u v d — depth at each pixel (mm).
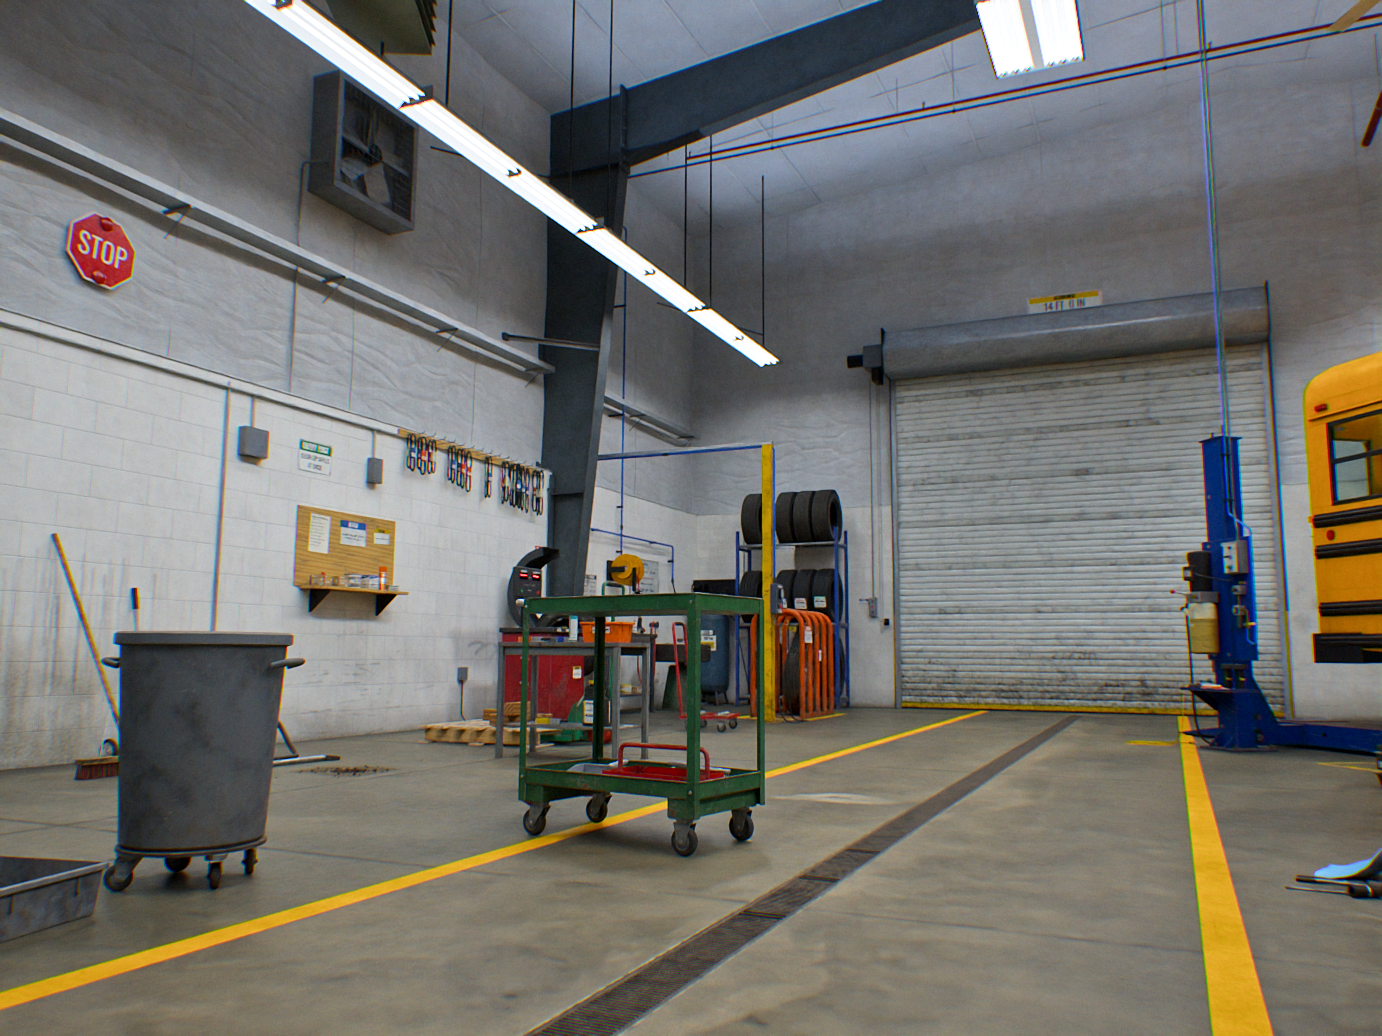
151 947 2431
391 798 4911
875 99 12394
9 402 6102
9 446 6089
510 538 10710
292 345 8284
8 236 6282
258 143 8097
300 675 8038
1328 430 7748
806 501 13531
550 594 11274
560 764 4160
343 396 8819
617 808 4643
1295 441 12125
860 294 14556
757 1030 1922
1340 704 11503
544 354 11733
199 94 7619
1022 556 13024
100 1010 2005
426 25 6977
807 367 14748
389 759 6673
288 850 3620
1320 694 11592
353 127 8970
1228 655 7777
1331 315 12139
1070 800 4993
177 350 7365
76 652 6401
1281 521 11951
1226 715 7795
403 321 9568
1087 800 4997
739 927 2647
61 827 4055
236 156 7908
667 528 14110
